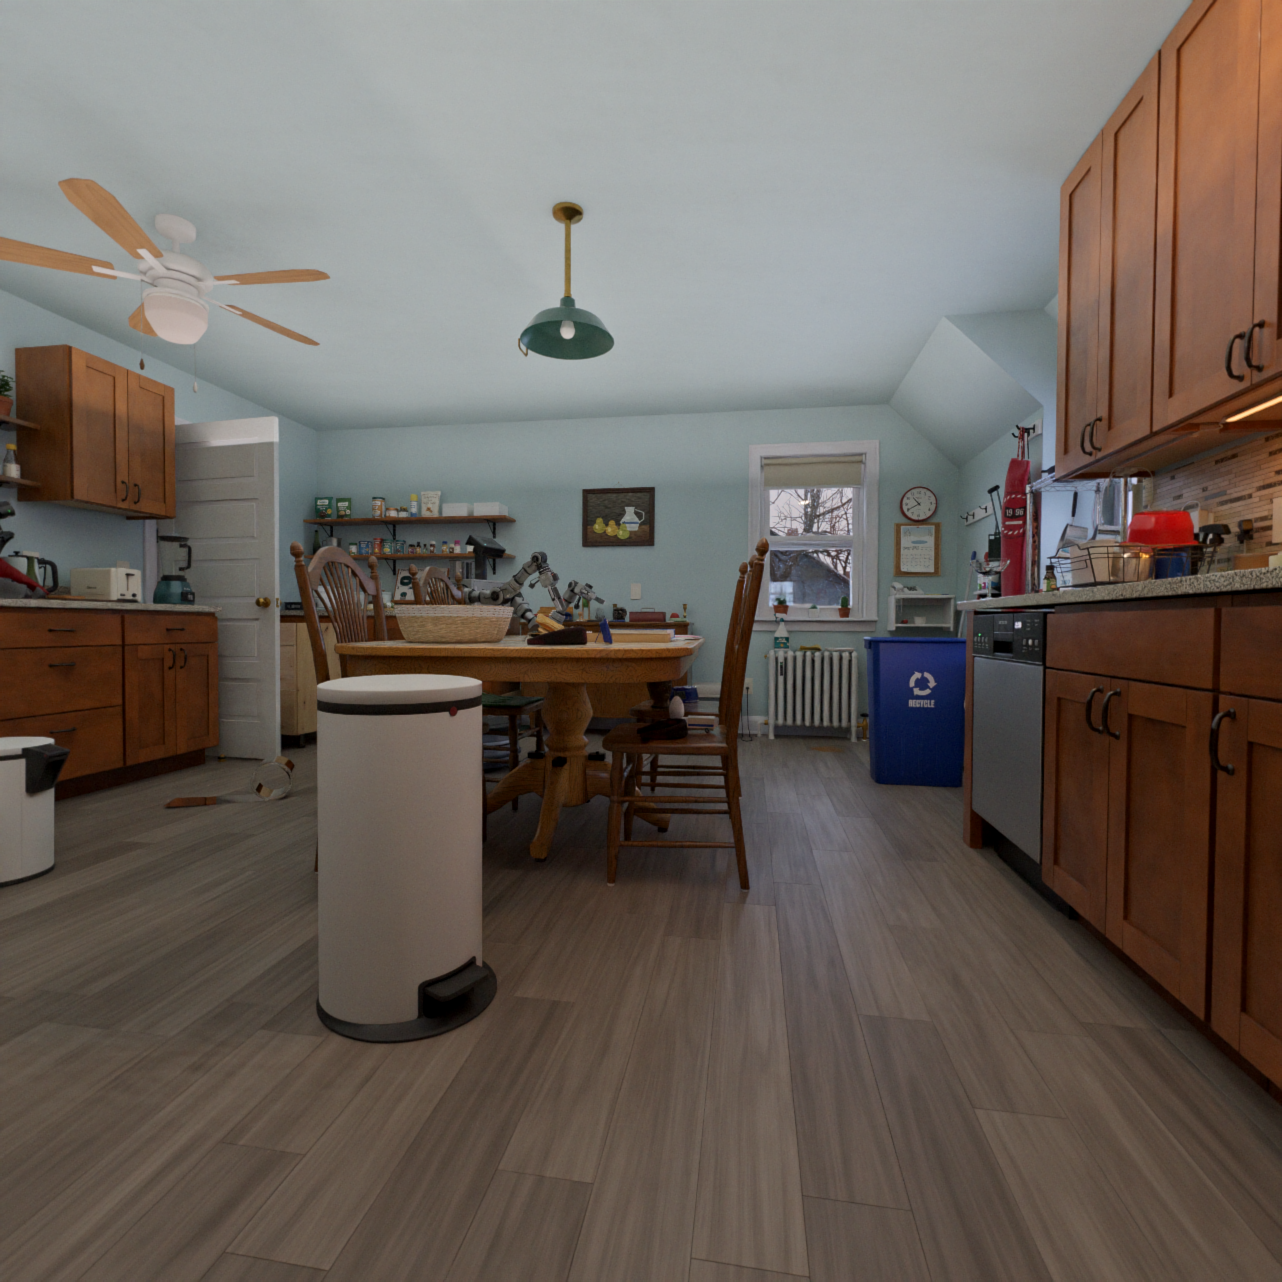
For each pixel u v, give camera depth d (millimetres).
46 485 3324
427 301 3374
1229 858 1144
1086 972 1594
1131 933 1433
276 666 3954
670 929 1807
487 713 2921
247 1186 976
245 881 2127
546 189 2500
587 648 1737
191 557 4086
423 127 2191
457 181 2458
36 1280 835
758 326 3636
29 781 2111
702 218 2674
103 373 3460
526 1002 1455
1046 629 1868
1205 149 1677
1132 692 1438
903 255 2933
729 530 5104
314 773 3660
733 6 1757
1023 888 2104
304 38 1860
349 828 1336
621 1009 1430
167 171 2412
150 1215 927
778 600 5028
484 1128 1091
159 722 3496
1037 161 2336
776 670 5069
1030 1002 1465
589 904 1966
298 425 5435
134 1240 890
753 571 1997
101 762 3176
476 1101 1152
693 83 2008
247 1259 864
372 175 2428
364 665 1865
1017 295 3281
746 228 2739
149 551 4078
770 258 2962
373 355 4058
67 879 2135
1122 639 1478
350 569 2449
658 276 3120
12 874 2088
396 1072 1225
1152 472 2412
